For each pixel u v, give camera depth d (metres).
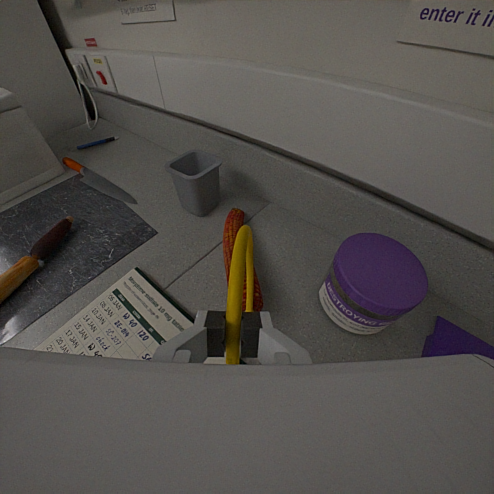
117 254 0.354
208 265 0.341
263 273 0.331
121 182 0.493
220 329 0.097
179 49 0.374
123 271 0.334
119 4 0.393
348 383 0.057
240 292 0.106
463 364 0.062
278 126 0.294
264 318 0.105
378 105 0.201
